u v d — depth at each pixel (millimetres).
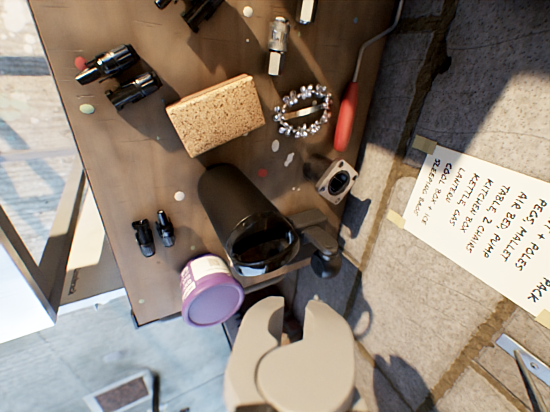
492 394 373
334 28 358
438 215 392
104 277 545
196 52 293
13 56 825
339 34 366
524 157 293
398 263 479
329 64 381
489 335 362
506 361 349
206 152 356
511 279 324
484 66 310
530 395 331
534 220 294
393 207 465
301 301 868
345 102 409
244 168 398
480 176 333
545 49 263
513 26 281
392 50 411
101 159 300
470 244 359
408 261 458
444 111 359
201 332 1957
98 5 238
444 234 389
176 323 1779
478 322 371
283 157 424
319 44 359
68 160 1029
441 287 412
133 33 259
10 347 1291
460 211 363
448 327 414
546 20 259
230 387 113
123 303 1488
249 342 142
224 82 317
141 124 302
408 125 411
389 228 482
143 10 255
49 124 948
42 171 1006
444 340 425
